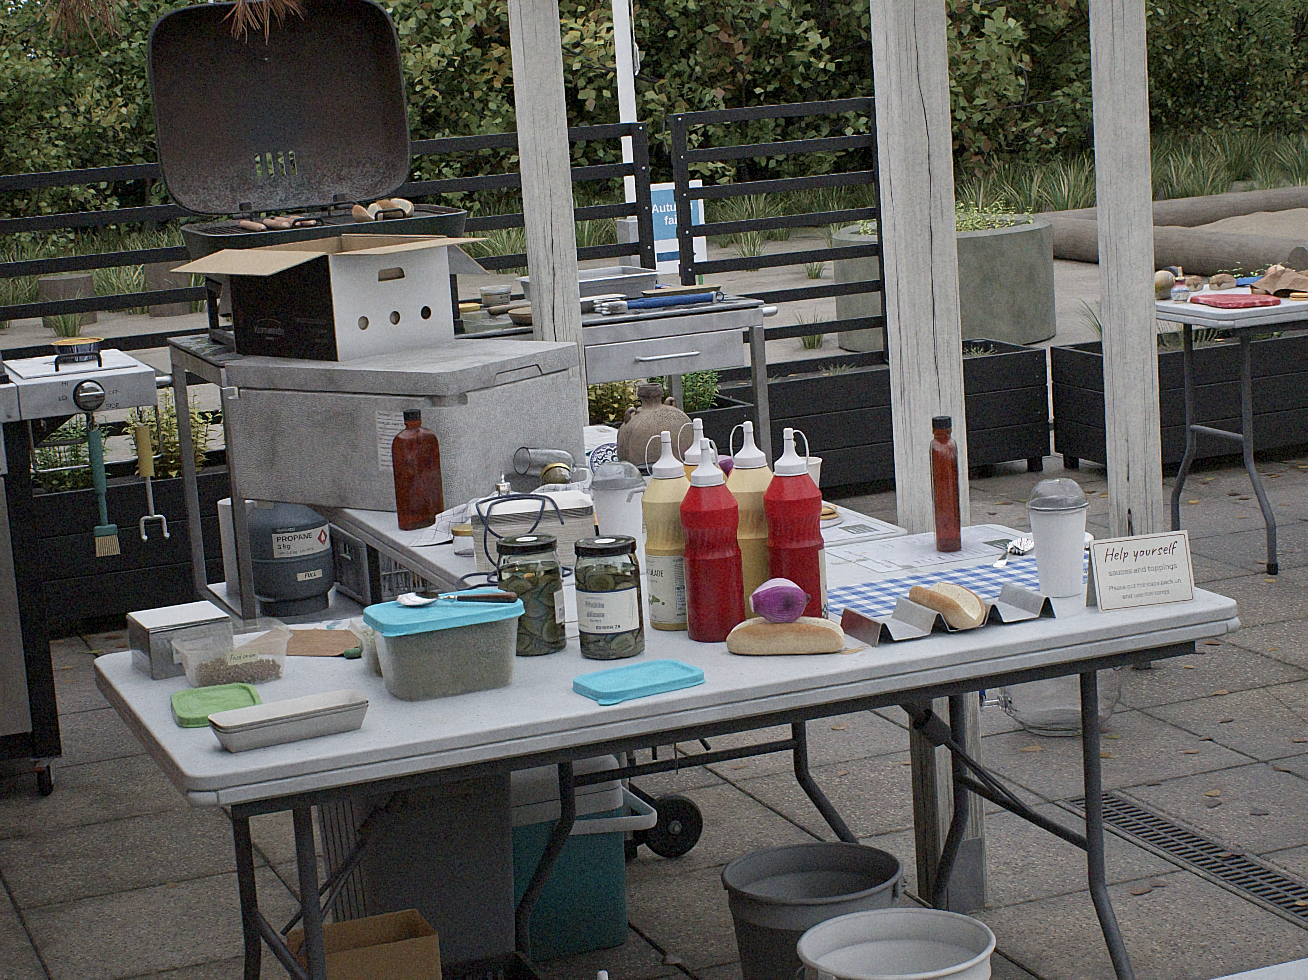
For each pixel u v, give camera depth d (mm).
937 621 3708
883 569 4140
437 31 19301
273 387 5068
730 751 4541
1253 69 21959
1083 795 5379
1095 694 3868
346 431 4967
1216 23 21621
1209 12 22101
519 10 6134
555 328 6269
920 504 4487
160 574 7533
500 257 8210
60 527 7412
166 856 5396
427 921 4235
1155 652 3768
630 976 4540
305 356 5135
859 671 3554
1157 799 5315
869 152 21097
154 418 7680
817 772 5664
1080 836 3952
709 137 20679
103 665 3867
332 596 6562
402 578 6408
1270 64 22151
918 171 4395
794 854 4329
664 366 6514
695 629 3753
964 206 18312
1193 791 5350
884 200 4464
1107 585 3761
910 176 4391
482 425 4874
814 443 8660
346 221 6517
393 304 5142
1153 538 3779
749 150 8891
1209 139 21664
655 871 5087
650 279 6833
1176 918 4634
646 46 19683
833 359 9116
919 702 4587
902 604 3768
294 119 6846
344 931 4099
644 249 8337
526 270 16990
